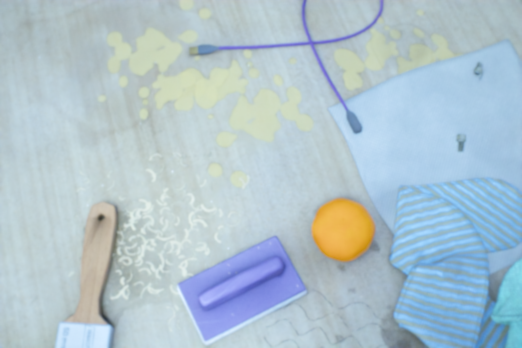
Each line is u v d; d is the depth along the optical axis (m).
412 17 0.732
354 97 0.684
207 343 0.567
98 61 0.704
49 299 0.590
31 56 0.707
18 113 0.675
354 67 0.701
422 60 0.705
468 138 0.664
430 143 0.661
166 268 0.604
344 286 0.598
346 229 0.567
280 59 0.706
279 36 0.719
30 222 0.623
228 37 0.718
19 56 0.707
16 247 0.612
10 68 0.700
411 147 0.659
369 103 0.681
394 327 0.582
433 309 0.579
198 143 0.661
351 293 0.595
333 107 0.678
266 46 0.709
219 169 0.648
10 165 0.649
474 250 0.602
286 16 0.731
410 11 0.736
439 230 0.613
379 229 0.622
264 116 0.674
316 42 0.711
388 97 0.684
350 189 0.640
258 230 0.621
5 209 0.629
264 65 0.702
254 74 0.696
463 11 0.737
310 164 0.651
